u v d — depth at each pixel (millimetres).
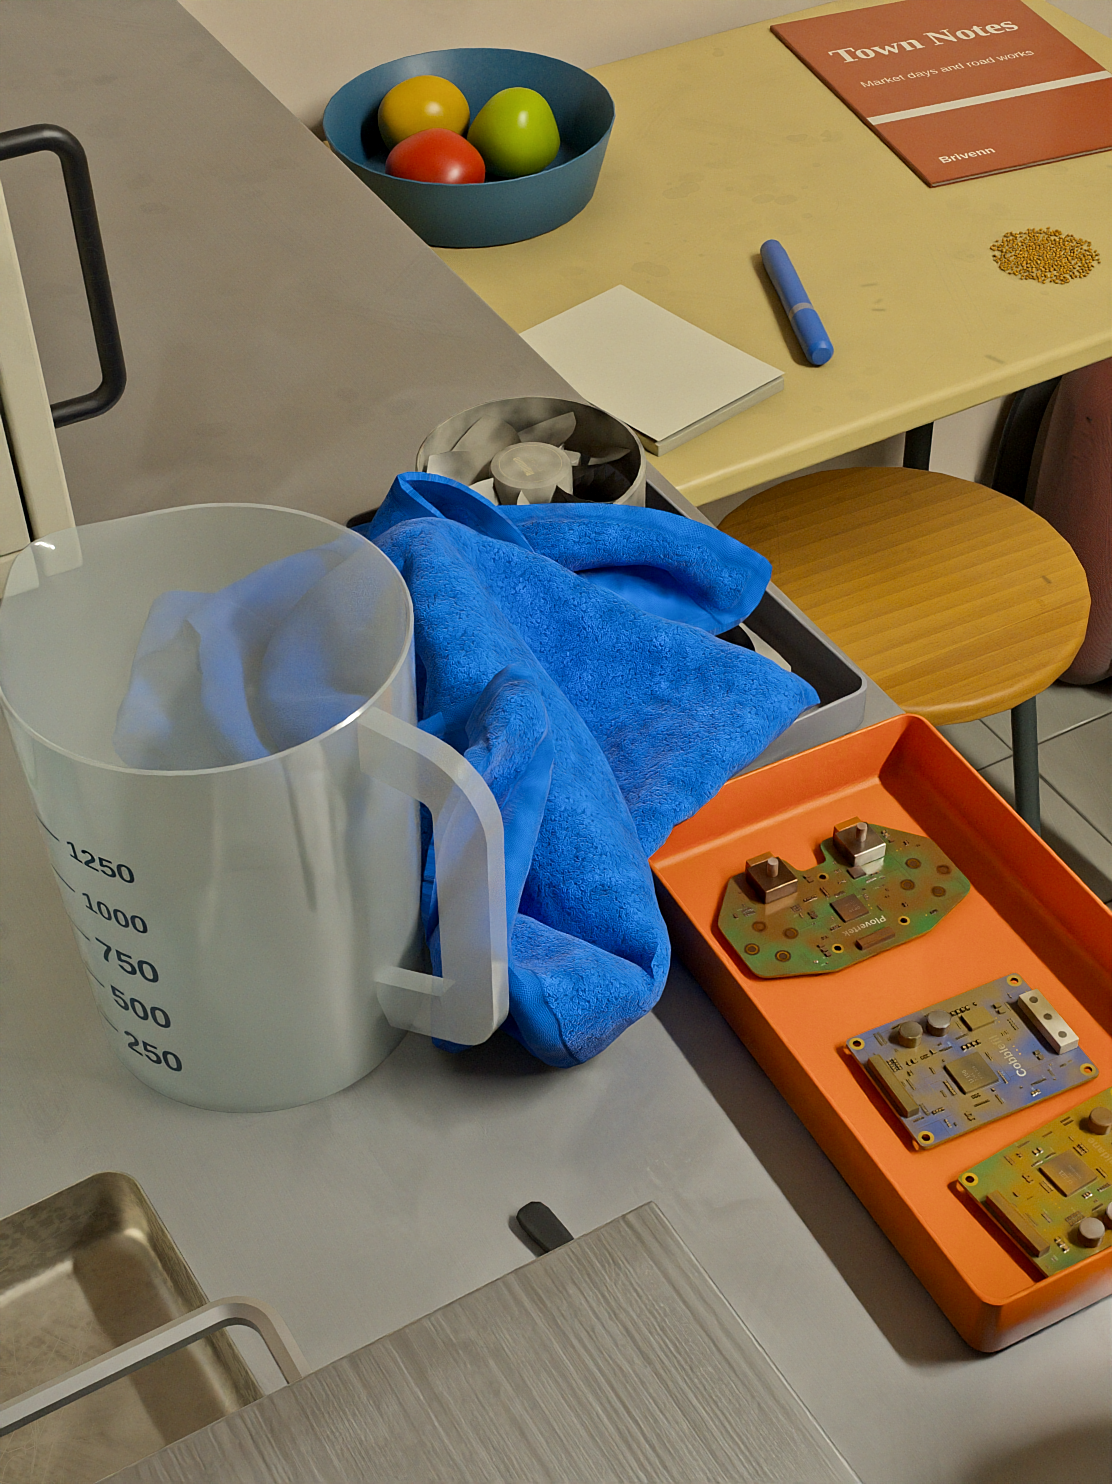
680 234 1455
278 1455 278
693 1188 700
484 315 1087
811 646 872
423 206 1418
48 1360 657
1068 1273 640
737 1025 737
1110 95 1580
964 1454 630
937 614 1612
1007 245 1436
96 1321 667
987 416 2152
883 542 1676
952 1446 632
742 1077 732
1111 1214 675
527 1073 735
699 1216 692
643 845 760
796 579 1646
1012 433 2147
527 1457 277
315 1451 279
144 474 993
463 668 762
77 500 980
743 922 776
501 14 1600
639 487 876
